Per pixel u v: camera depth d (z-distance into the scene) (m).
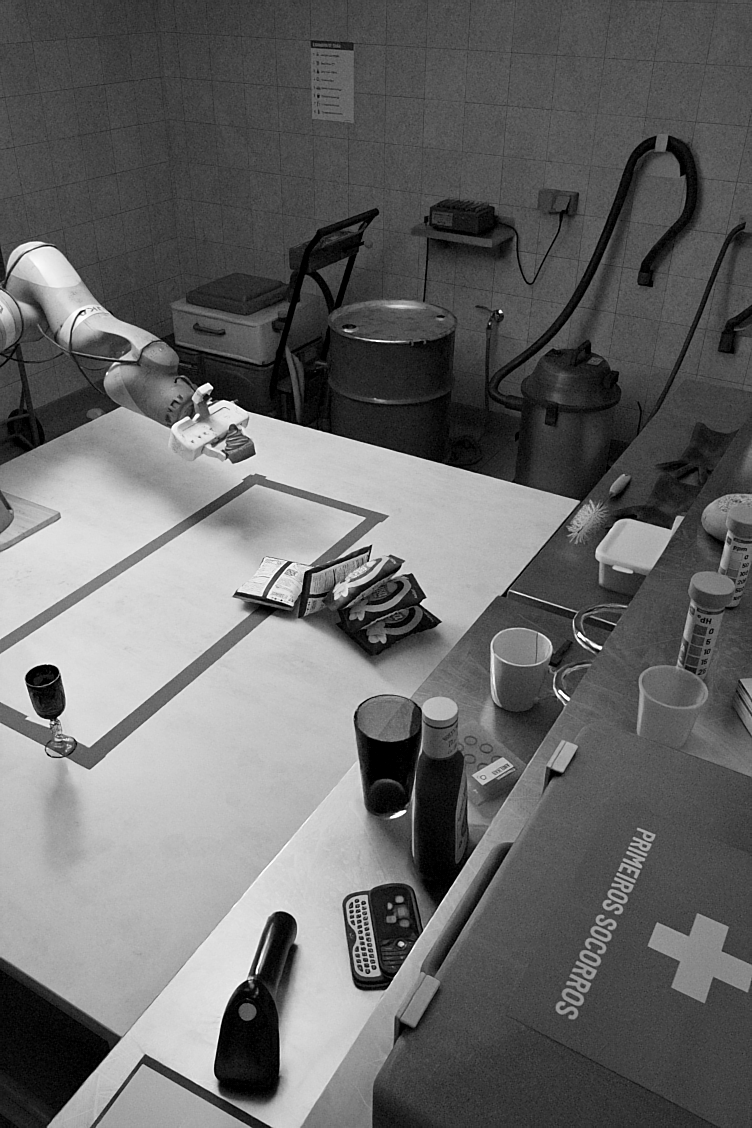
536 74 3.497
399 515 2.149
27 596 1.863
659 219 3.514
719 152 3.307
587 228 3.665
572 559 1.794
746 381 3.628
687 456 2.137
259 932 1.080
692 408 2.402
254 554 2.003
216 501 2.194
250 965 1.045
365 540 2.055
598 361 3.352
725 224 3.406
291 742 1.526
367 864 1.162
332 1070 0.947
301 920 1.094
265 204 4.372
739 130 3.244
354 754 1.505
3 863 1.318
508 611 1.615
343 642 1.750
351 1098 0.474
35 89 3.763
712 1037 0.415
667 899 0.475
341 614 1.754
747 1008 0.426
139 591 1.882
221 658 1.706
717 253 3.466
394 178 3.981
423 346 3.259
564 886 0.482
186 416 2.033
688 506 1.940
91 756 1.495
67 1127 0.899
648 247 3.582
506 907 0.471
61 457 2.376
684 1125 0.384
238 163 4.343
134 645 1.735
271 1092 0.929
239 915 1.099
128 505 2.174
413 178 3.938
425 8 3.591
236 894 1.279
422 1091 0.394
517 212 3.778
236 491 2.236
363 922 1.083
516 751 1.331
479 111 3.668
